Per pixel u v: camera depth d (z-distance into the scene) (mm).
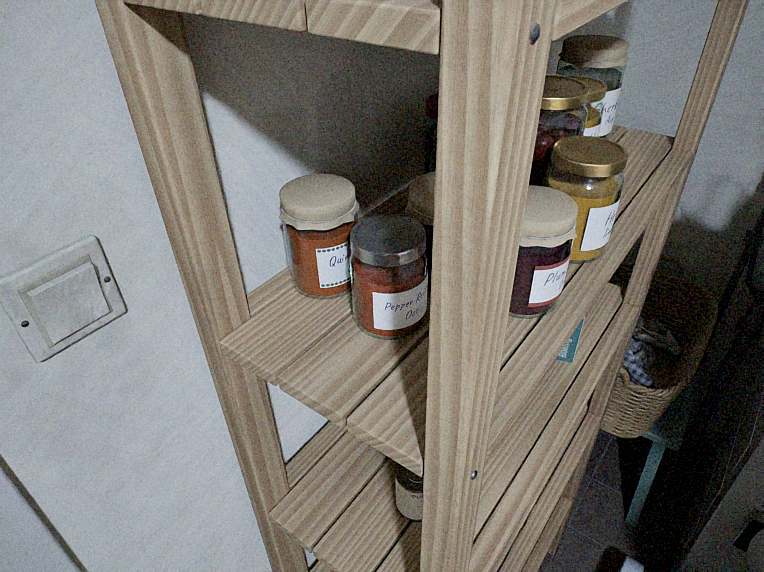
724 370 1676
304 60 556
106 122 416
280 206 543
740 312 1621
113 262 462
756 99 1335
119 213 451
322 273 542
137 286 490
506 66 214
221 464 683
